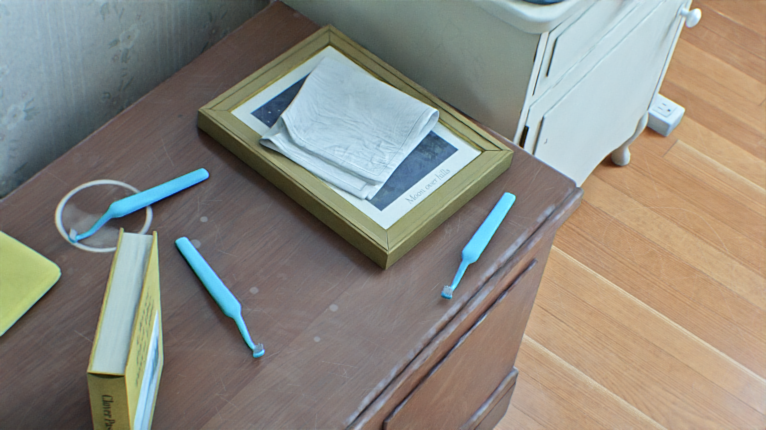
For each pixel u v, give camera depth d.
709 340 1.981
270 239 1.377
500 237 1.412
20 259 1.307
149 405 1.195
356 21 1.637
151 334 1.154
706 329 1.993
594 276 2.035
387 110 1.460
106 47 1.542
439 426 1.572
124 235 1.111
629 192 2.155
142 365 1.115
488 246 1.402
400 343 1.311
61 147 1.578
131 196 1.371
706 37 2.421
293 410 1.249
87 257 1.337
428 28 1.563
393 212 1.387
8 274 1.294
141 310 1.072
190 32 1.673
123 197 1.391
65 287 1.310
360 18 1.629
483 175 1.430
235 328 1.301
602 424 1.866
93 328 1.283
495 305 1.478
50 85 1.493
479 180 1.427
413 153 1.444
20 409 1.219
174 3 1.608
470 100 1.592
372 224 1.369
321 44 1.533
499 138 1.505
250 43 1.560
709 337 1.984
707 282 2.052
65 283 1.314
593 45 1.649
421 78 1.625
